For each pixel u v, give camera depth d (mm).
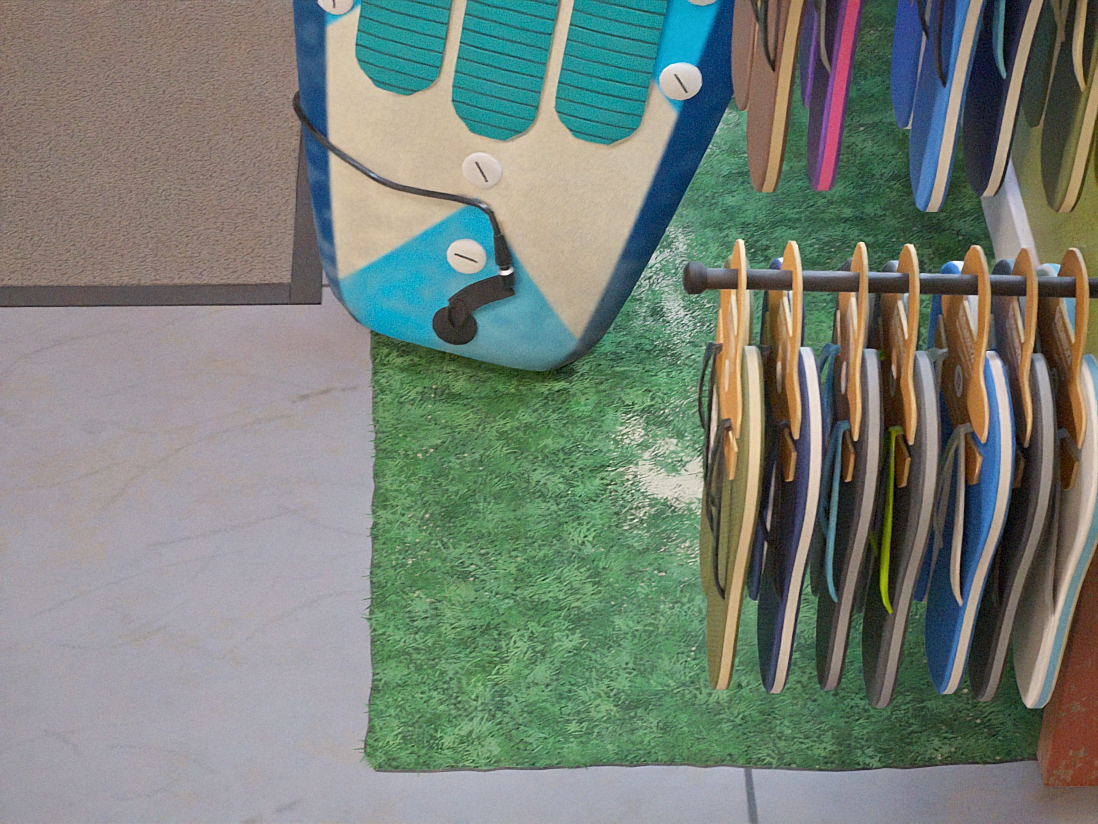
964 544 1888
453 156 2352
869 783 2132
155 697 2191
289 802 2109
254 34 2924
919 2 1663
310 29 2324
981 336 1817
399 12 2276
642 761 2144
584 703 2188
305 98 2372
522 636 2247
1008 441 1795
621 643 2242
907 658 2234
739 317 1803
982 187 1688
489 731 2164
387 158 2369
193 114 2808
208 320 2559
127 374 2497
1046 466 1798
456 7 2267
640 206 2355
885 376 1909
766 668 1962
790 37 1594
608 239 2377
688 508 2365
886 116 2828
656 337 2543
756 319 2567
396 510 2361
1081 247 2343
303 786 2121
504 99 2304
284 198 2699
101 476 2391
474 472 2398
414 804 2109
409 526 2346
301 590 2286
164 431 2438
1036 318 1807
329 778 2128
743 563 1856
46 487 2379
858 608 2034
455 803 2110
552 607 2270
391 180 2381
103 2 2968
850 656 2234
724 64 2268
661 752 2149
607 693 2196
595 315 2434
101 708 2181
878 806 2114
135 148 2761
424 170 2367
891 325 1887
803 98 1766
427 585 2287
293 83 2854
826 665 1942
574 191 2350
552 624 2258
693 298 2592
